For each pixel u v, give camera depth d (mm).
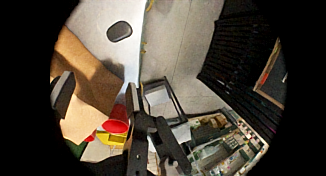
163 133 64
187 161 55
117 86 233
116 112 263
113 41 193
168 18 907
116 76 248
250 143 1708
